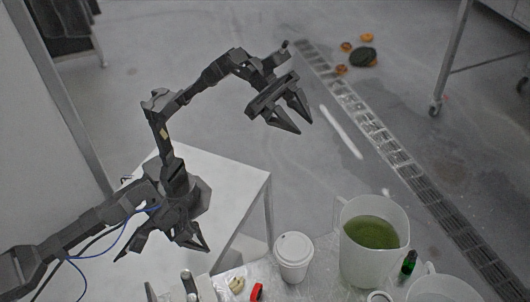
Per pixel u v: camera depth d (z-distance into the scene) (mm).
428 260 2017
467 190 2293
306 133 2655
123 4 3962
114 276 1260
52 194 1537
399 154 2499
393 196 2287
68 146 1423
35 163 1420
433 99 2577
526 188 2285
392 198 2278
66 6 2517
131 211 833
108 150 2626
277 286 1021
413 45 3282
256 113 845
